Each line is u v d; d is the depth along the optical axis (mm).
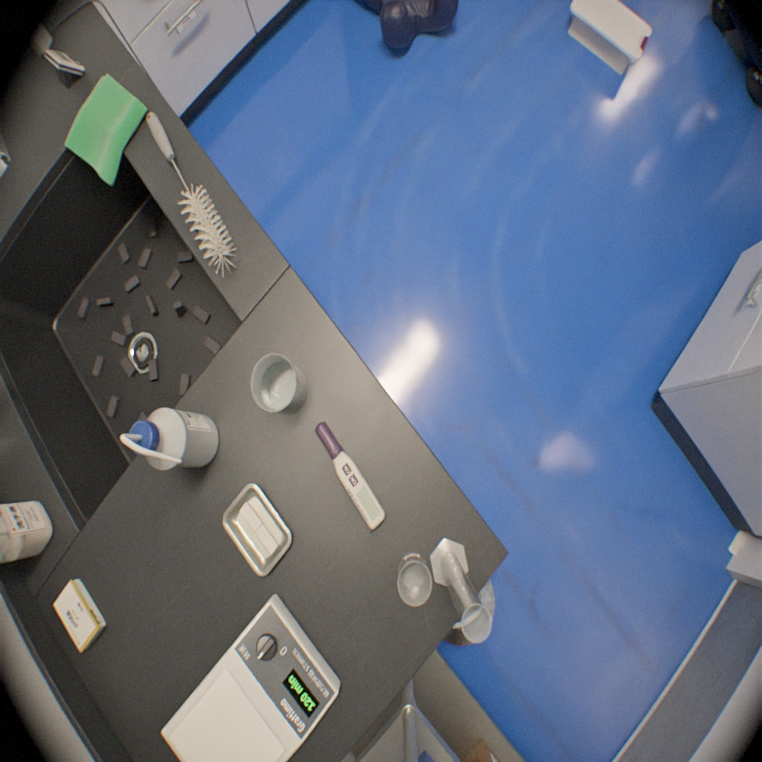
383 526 658
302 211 1605
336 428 674
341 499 663
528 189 1604
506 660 1437
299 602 648
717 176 1607
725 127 1632
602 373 1531
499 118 1635
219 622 646
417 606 646
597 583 1458
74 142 727
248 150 1634
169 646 642
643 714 1406
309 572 652
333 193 1610
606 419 1515
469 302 1563
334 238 1593
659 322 1548
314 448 671
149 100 738
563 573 1464
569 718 1412
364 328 1557
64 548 658
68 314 961
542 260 1575
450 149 1623
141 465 671
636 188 1602
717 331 1267
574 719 1411
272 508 645
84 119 724
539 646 1440
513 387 1530
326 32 1684
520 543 1476
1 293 784
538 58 1663
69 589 627
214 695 561
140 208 984
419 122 1636
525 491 1493
